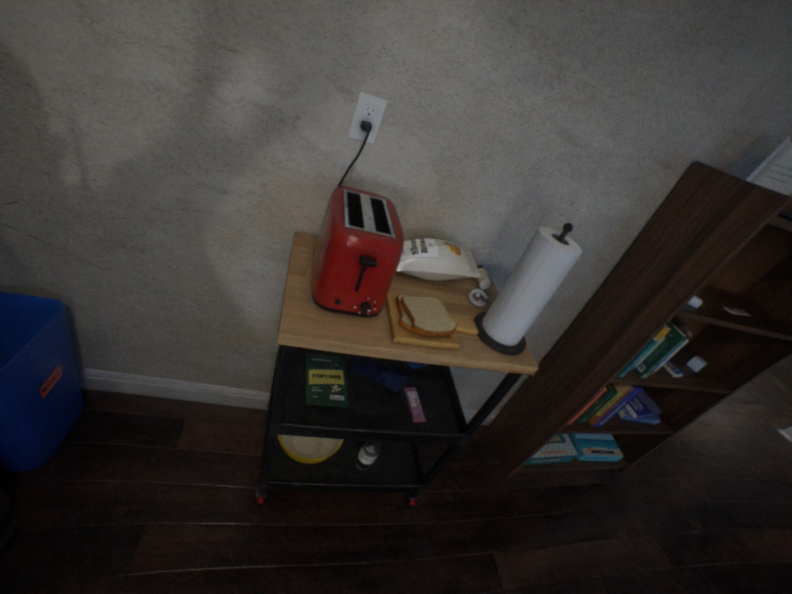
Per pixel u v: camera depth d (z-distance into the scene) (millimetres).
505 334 871
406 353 775
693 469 2050
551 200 1075
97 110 756
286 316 736
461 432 1088
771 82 933
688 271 1005
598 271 1287
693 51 853
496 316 872
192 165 865
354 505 1306
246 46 728
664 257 1085
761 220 855
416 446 1402
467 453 1657
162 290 1079
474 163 972
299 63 765
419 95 844
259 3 685
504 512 1469
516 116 904
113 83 730
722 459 2217
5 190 833
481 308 1006
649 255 1137
